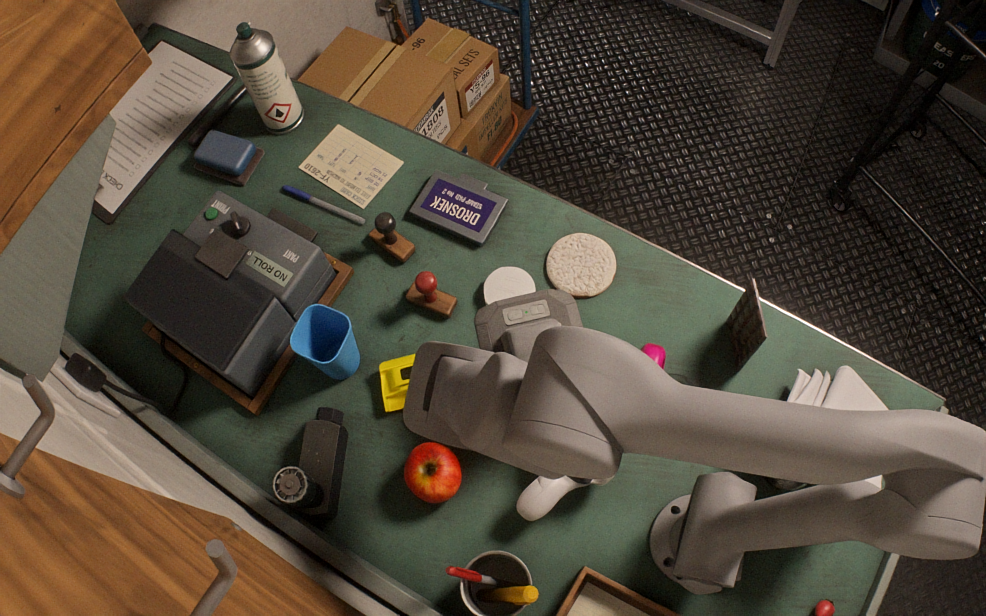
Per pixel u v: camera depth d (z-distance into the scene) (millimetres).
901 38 2246
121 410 792
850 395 737
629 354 373
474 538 786
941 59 2062
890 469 317
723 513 624
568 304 755
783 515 498
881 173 2017
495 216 935
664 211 1992
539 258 925
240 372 802
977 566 1518
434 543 785
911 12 2305
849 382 765
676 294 895
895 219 1949
